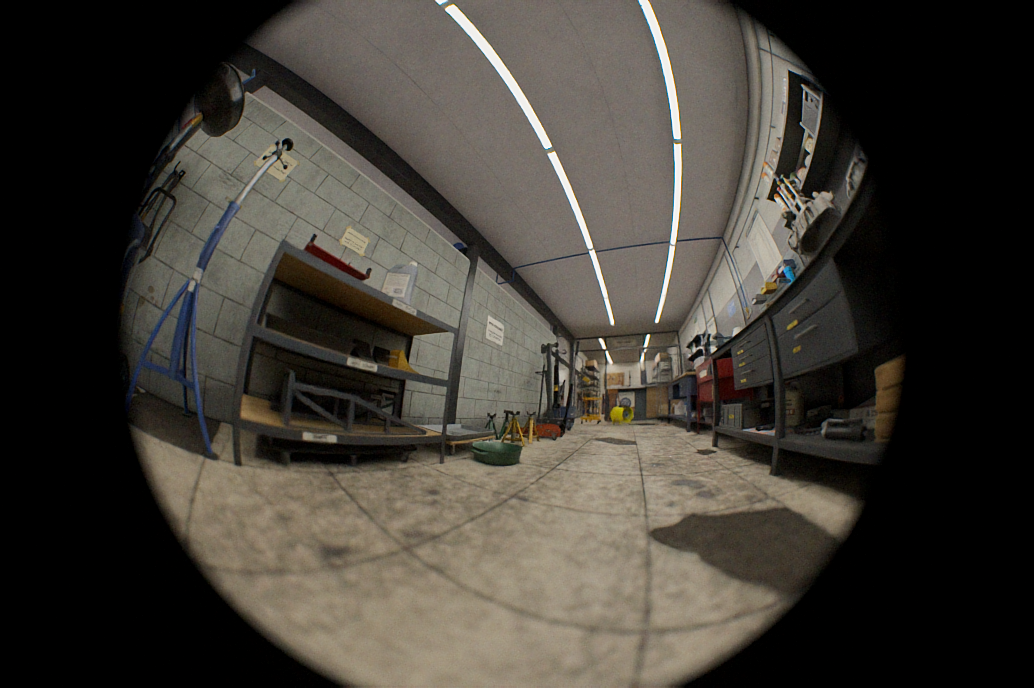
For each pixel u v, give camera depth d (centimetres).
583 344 750.8
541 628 15.1
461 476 106.8
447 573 30.9
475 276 267.9
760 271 128.6
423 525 51.4
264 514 19.9
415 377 117.4
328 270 76.4
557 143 149.9
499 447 169.7
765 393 119.8
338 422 76.0
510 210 236.9
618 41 49.4
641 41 42.7
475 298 265.0
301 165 83.3
